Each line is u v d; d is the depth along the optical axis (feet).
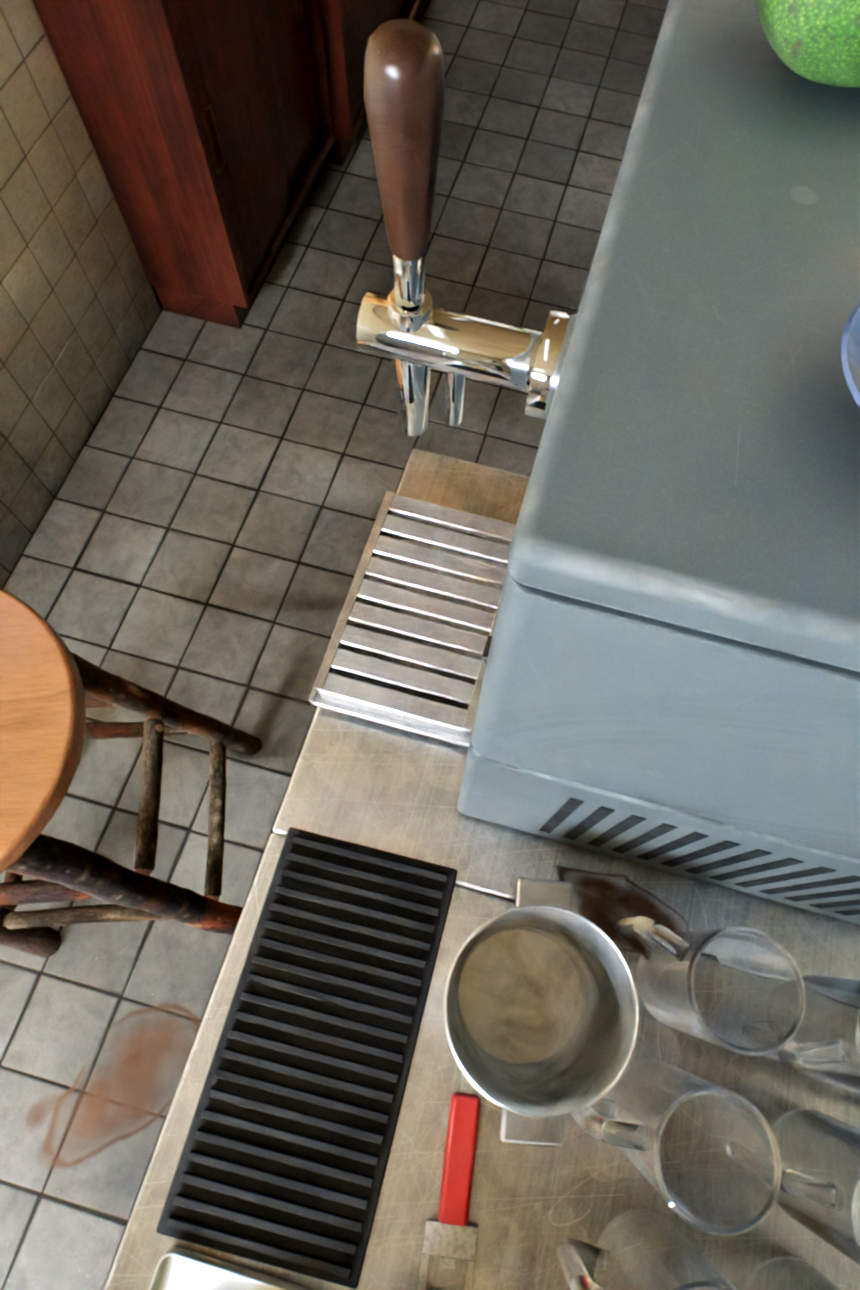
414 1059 1.894
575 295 6.497
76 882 2.676
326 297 6.368
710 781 1.179
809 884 1.684
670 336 0.795
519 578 0.740
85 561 5.347
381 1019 1.913
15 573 5.282
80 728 2.400
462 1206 1.744
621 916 2.045
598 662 0.872
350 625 2.147
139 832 3.260
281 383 6.011
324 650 5.174
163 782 4.791
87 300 5.294
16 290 4.632
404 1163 1.811
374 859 2.042
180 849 4.648
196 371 6.010
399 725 2.142
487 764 1.461
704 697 0.883
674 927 2.041
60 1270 3.843
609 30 7.902
